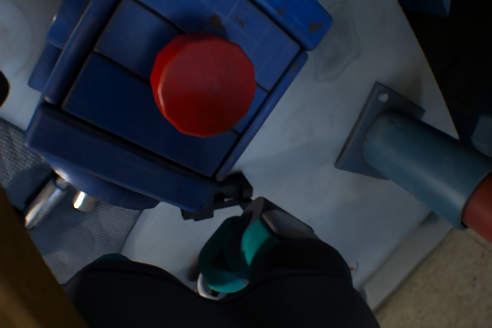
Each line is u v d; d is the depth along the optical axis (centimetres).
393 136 34.5
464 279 48.8
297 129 34.2
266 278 6.6
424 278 53.7
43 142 12.4
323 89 33.1
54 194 24.3
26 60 20.9
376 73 35.1
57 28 14.1
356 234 48.5
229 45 11.1
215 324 5.6
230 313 6.1
